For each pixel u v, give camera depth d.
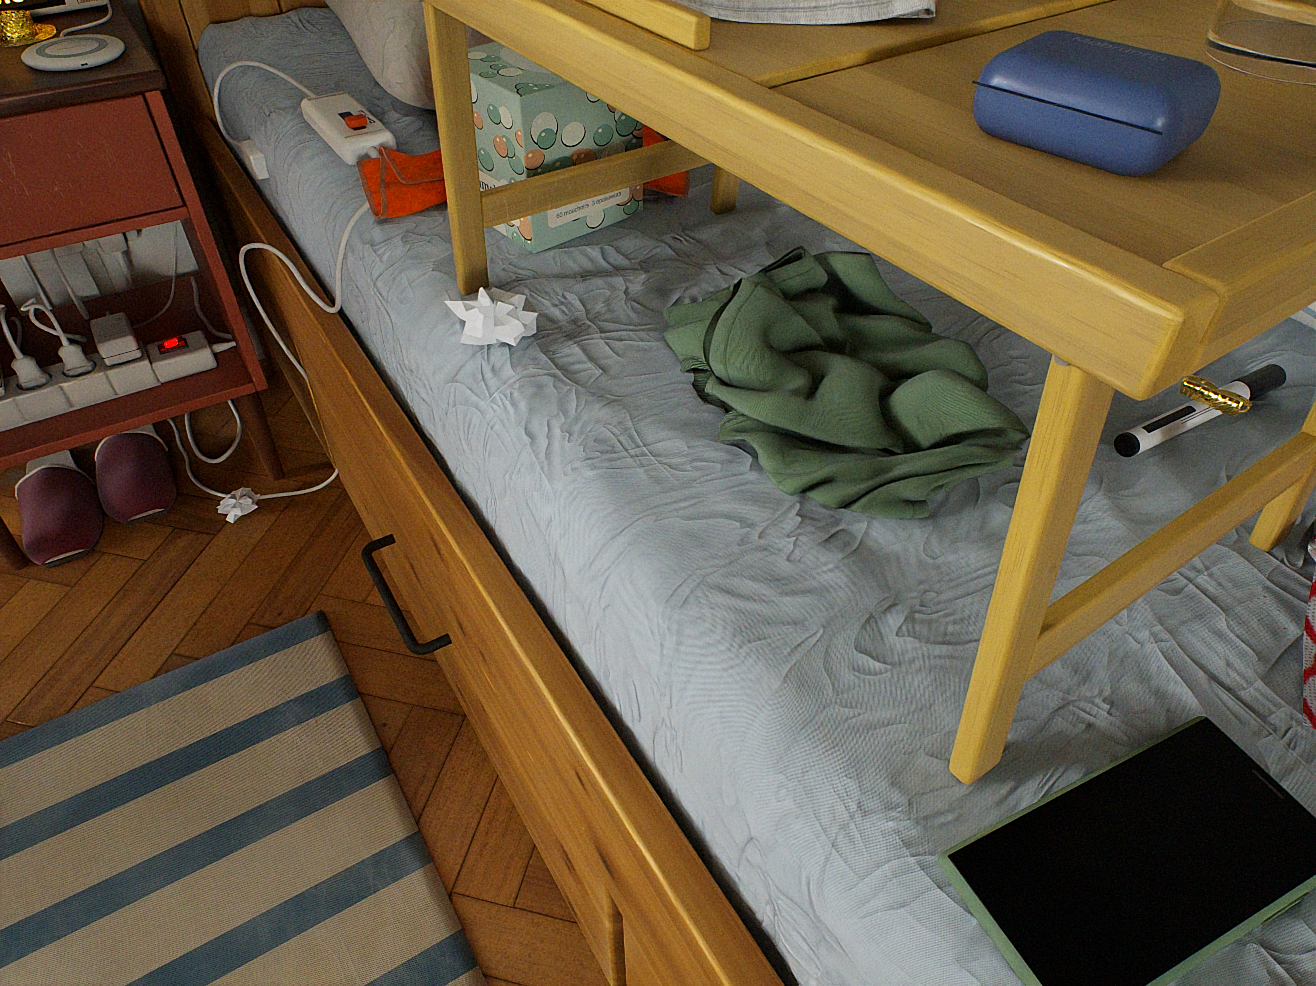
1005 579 0.304
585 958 0.834
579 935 0.849
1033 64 0.262
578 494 0.515
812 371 0.547
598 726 0.531
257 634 1.109
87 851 0.902
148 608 1.138
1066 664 0.422
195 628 1.115
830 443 0.522
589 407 0.560
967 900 0.333
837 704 0.405
